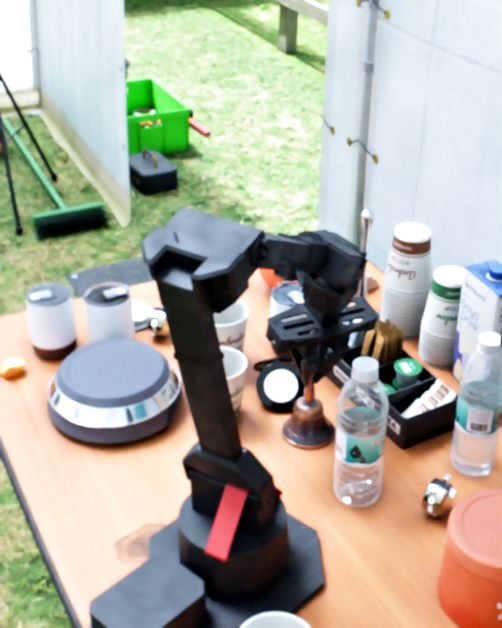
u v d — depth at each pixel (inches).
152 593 36.47
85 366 48.91
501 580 37.53
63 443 46.90
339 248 40.32
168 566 37.91
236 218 136.91
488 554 37.67
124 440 47.11
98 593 38.55
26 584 71.98
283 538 39.51
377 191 72.47
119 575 39.67
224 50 212.35
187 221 32.50
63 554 40.20
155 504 44.00
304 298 46.64
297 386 52.12
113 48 122.78
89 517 42.53
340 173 76.53
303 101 184.70
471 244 63.85
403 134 67.76
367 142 72.07
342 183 76.61
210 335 32.48
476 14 58.21
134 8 240.18
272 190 146.93
